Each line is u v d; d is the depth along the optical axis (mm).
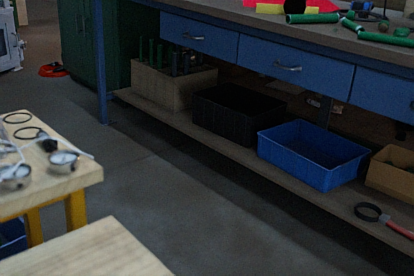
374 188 1814
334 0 2042
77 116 2802
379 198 1753
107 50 2840
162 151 2447
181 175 2228
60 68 3460
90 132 2607
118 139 2547
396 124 2432
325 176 1715
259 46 1617
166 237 1787
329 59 1418
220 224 1885
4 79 3328
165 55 2720
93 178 982
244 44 1669
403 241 1518
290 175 1872
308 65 1483
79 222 1052
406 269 1706
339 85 1417
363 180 1872
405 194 1712
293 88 2855
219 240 1790
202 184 2163
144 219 1885
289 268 1669
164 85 2409
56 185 920
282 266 1676
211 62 3115
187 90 2426
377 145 2207
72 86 3282
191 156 2414
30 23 5020
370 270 1688
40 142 1078
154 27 2873
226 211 1973
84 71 3153
